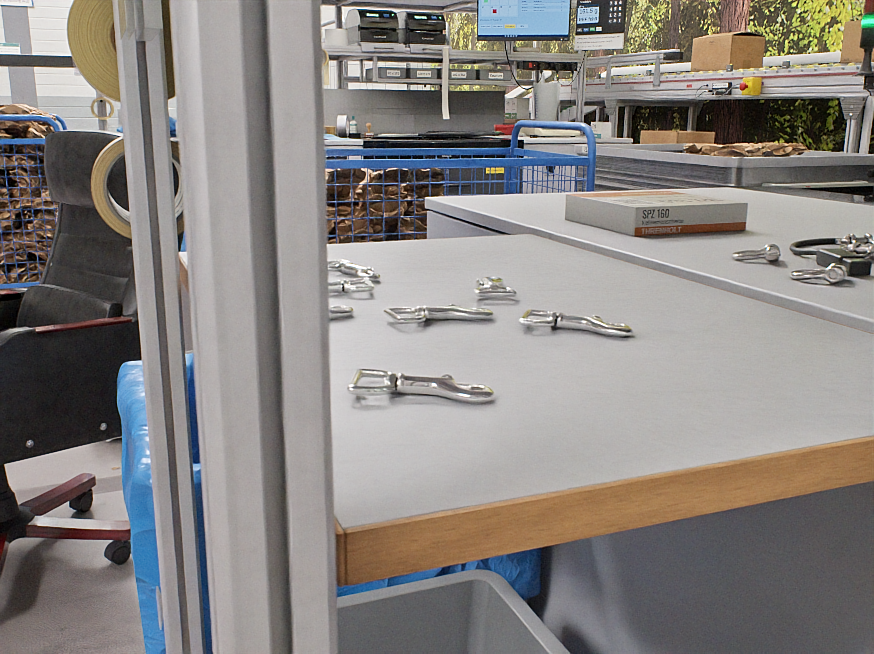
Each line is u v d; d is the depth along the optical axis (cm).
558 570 115.0
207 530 29.9
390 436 43.0
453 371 53.8
